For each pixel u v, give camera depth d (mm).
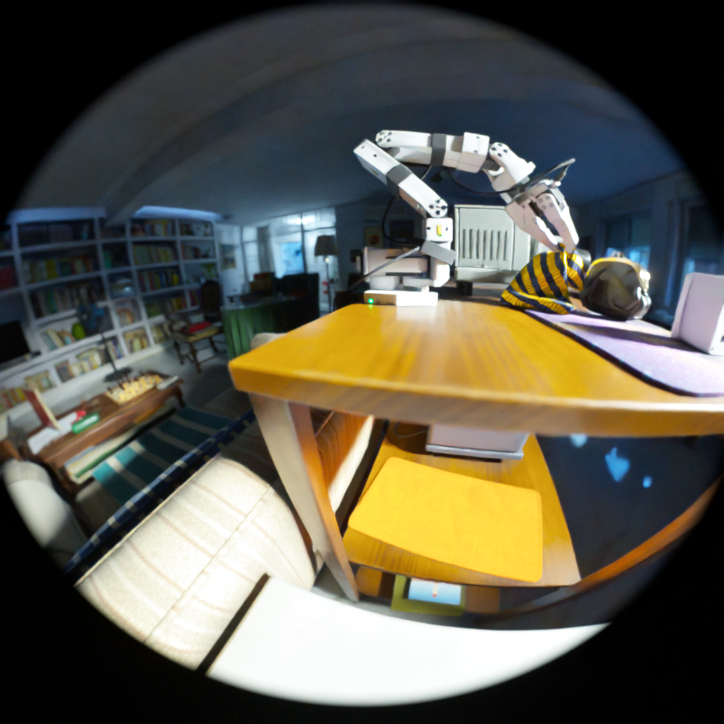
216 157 1320
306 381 105
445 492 419
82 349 2036
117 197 1620
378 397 96
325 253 2984
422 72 636
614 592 287
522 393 79
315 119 1059
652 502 530
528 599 400
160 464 569
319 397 106
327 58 663
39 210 993
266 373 112
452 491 420
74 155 657
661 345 110
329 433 298
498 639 79
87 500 368
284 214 4481
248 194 2908
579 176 1698
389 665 73
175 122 874
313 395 107
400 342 142
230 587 112
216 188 2410
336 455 322
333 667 72
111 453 827
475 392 84
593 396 70
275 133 1165
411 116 1280
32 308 1225
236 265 5141
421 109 1172
